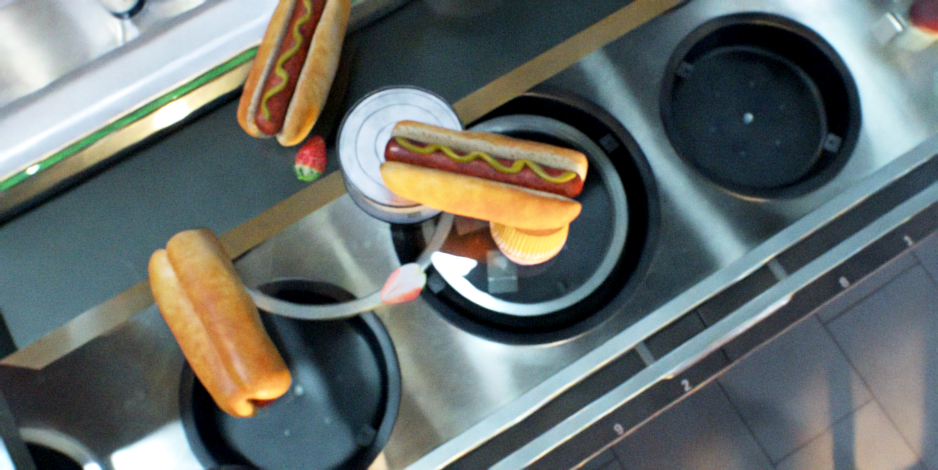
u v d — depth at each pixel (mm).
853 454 1875
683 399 1906
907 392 1911
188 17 695
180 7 1200
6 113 671
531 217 565
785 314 1087
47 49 1182
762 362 1928
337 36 662
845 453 1876
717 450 1876
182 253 596
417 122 581
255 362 577
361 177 610
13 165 662
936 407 1903
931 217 1121
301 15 651
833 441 1882
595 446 1043
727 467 1867
